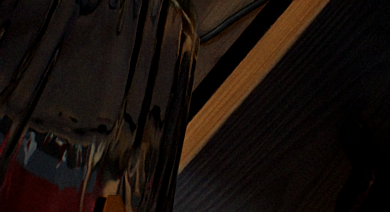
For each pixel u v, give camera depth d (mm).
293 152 344
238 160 339
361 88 328
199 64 576
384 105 338
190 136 337
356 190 297
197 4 542
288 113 328
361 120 335
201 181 343
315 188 362
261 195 357
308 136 339
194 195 347
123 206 141
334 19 301
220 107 327
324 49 310
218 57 576
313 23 300
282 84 317
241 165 342
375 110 338
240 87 320
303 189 361
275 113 326
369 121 342
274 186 355
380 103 336
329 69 317
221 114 324
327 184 363
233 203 356
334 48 311
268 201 361
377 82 328
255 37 599
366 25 307
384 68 324
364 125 333
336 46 310
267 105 322
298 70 314
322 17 299
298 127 334
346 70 320
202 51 569
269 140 336
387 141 353
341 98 329
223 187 348
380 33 311
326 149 347
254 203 360
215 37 564
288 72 314
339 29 305
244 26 563
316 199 368
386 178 288
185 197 347
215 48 570
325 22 301
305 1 305
